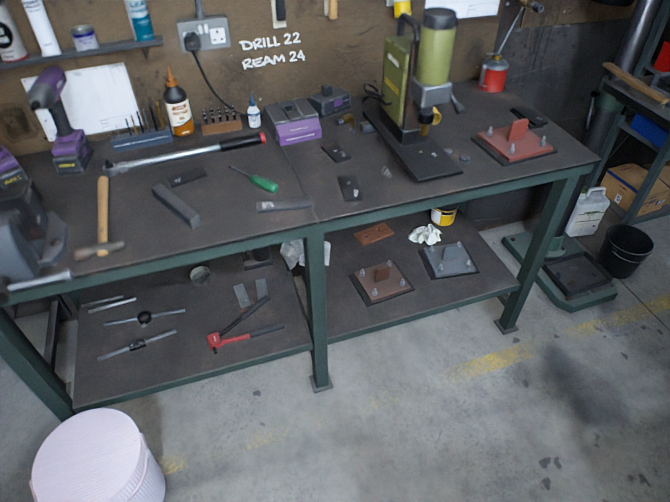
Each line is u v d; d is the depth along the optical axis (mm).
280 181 1316
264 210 1211
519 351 1951
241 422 1735
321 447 1665
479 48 1716
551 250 2280
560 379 1851
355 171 1349
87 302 1773
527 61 1847
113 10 1258
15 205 935
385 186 1295
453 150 1429
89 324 1697
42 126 1402
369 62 1618
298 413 1761
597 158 1398
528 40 1782
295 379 1866
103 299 1784
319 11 1444
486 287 1816
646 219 2347
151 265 1126
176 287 1828
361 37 1546
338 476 1590
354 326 1687
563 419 1727
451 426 1717
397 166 1367
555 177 1398
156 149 1448
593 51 1919
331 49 1542
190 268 1902
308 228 1212
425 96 1170
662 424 1701
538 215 2578
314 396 1812
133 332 1671
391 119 1392
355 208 1226
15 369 1236
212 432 1706
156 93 1453
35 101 1162
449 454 1641
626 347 1955
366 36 1549
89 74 1348
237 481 1579
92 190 1296
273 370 1897
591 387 1822
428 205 1300
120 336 1658
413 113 1307
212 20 1320
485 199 2341
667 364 1890
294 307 1752
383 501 1529
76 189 1300
